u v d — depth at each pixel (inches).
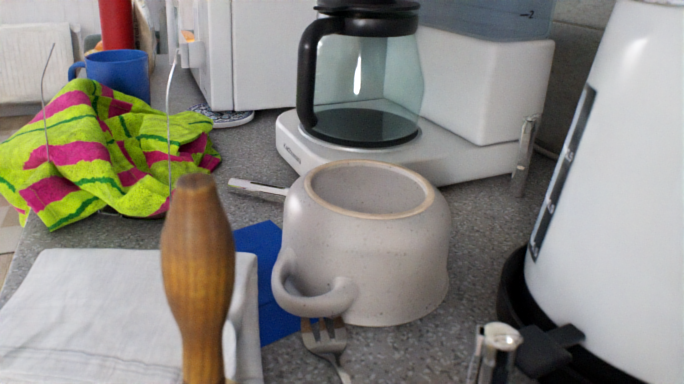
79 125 18.50
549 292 10.74
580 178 10.13
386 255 11.74
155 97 30.89
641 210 8.83
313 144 19.38
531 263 11.69
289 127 21.18
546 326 10.81
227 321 11.31
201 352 6.67
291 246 13.22
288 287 13.50
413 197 13.38
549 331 9.95
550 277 10.75
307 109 17.44
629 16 9.22
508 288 12.40
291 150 20.42
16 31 124.67
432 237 12.15
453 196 18.83
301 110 17.47
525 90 19.04
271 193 18.04
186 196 5.89
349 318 12.35
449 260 14.92
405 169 14.68
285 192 17.86
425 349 11.54
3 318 12.14
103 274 13.43
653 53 8.59
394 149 18.83
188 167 19.16
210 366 6.80
